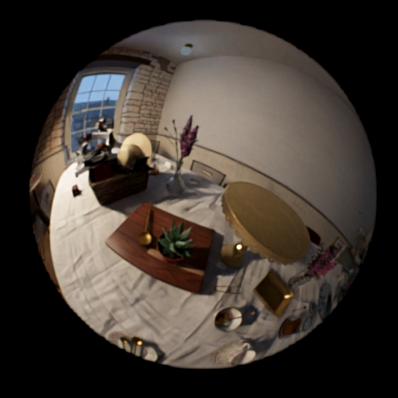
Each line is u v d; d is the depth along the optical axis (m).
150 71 0.926
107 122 0.656
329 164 0.687
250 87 0.905
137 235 0.349
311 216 1.024
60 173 0.562
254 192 0.337
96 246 0.252
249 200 0.278
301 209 1.111
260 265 0.401
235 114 1.226
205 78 1.126
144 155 0.578
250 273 0.361
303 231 0.217
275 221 0.225
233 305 0.234
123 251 0.273
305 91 0.451
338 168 0.584
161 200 0.620
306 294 0.200
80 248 0.193
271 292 0.270
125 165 0.510
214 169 1.707
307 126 0.727
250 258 0.431
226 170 1.600
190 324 0.155
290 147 0.999
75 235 0.212
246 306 0.227
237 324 0.140
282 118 0.900
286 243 0.167
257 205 0.267
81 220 0.285
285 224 0.225
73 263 0.119
